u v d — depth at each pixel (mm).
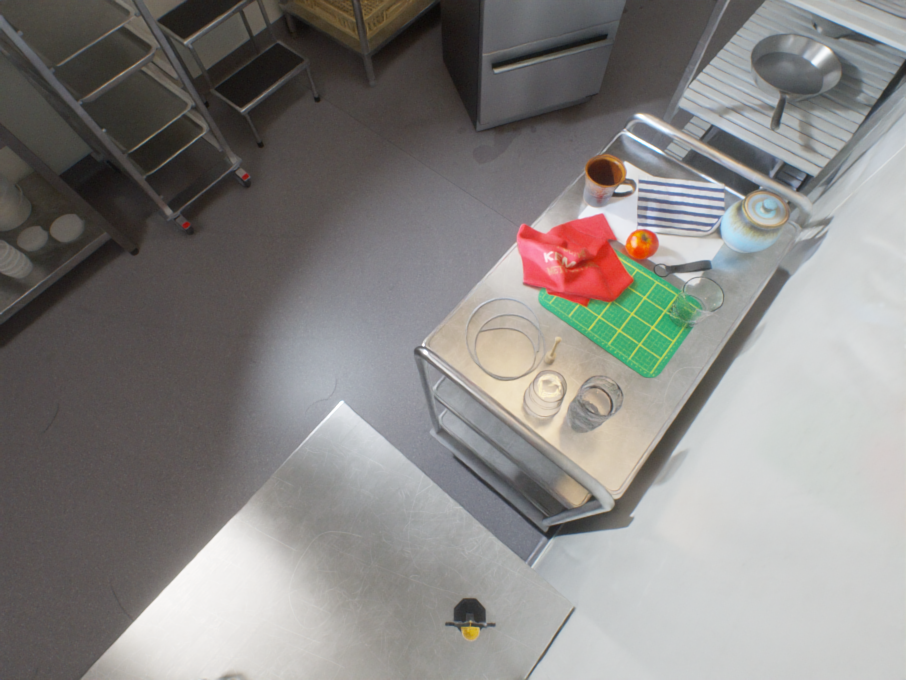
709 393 1052
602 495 886
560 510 1563
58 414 1937
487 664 812
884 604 288
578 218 1185
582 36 2063
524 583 857
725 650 392
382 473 937
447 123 2469
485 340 1069
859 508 365
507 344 1064
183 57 2420
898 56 1707
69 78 1721
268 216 2279
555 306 1093
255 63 2350
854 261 782
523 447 1312
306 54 2695
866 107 1621
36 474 1848
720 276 1113
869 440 413
